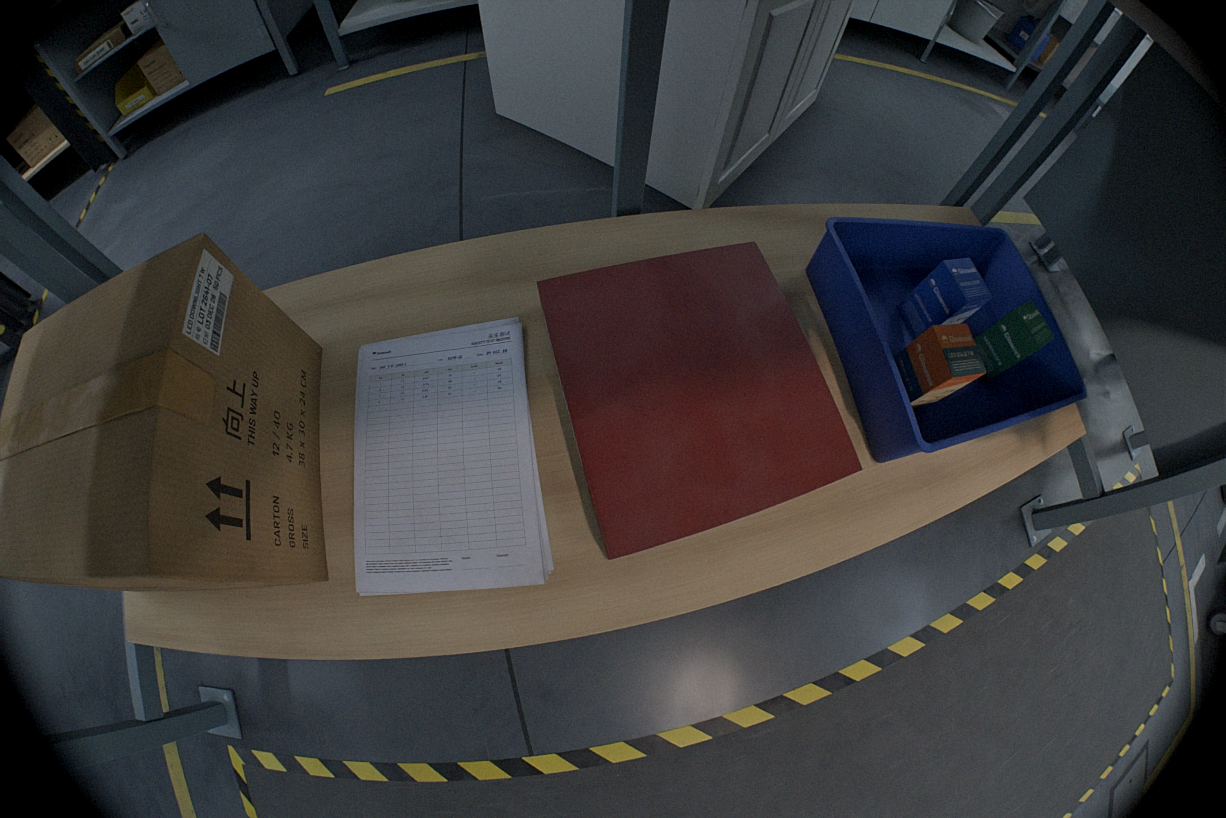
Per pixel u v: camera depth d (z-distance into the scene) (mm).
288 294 523
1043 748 422
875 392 447
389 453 443
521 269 549
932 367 412
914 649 538
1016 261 512
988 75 1597
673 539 384
